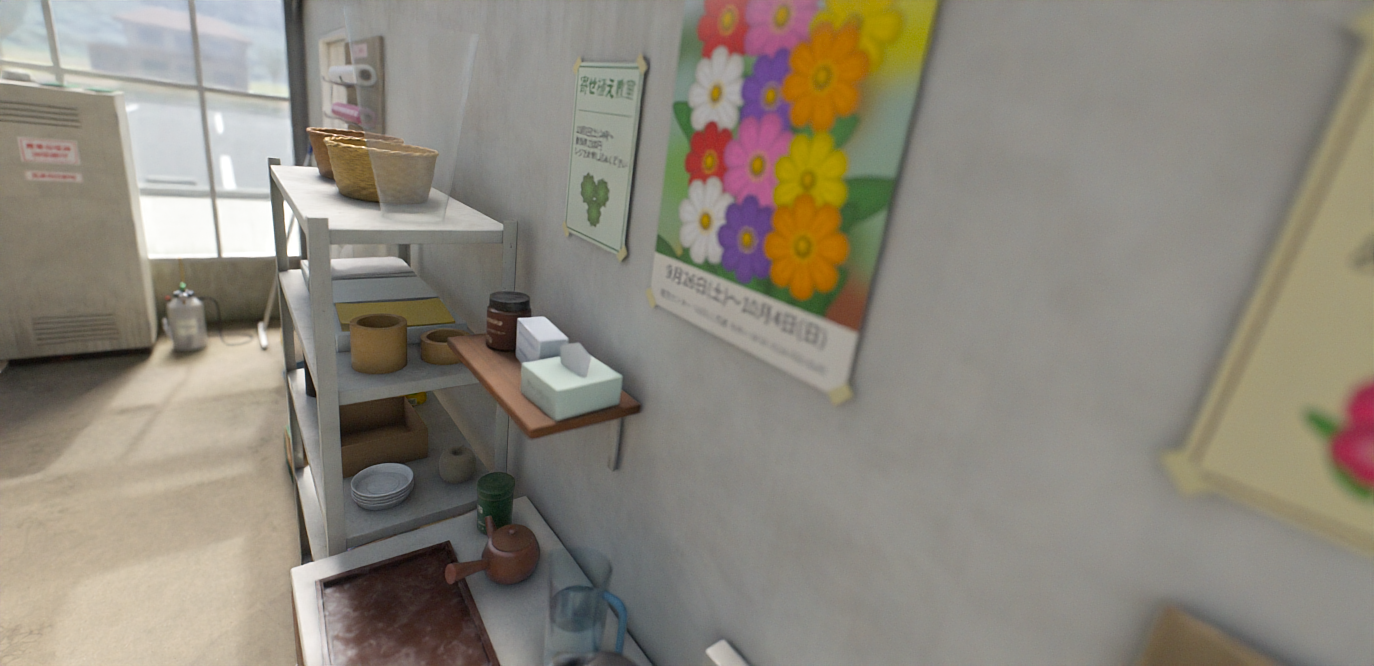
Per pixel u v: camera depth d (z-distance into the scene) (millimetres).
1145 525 402
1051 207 431
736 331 707
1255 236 346
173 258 3695
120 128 3022
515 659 907
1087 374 422
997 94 453
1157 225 383
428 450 1438
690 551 832
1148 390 394
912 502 544
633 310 897
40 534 2019
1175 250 377
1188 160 367
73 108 2864
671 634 890
